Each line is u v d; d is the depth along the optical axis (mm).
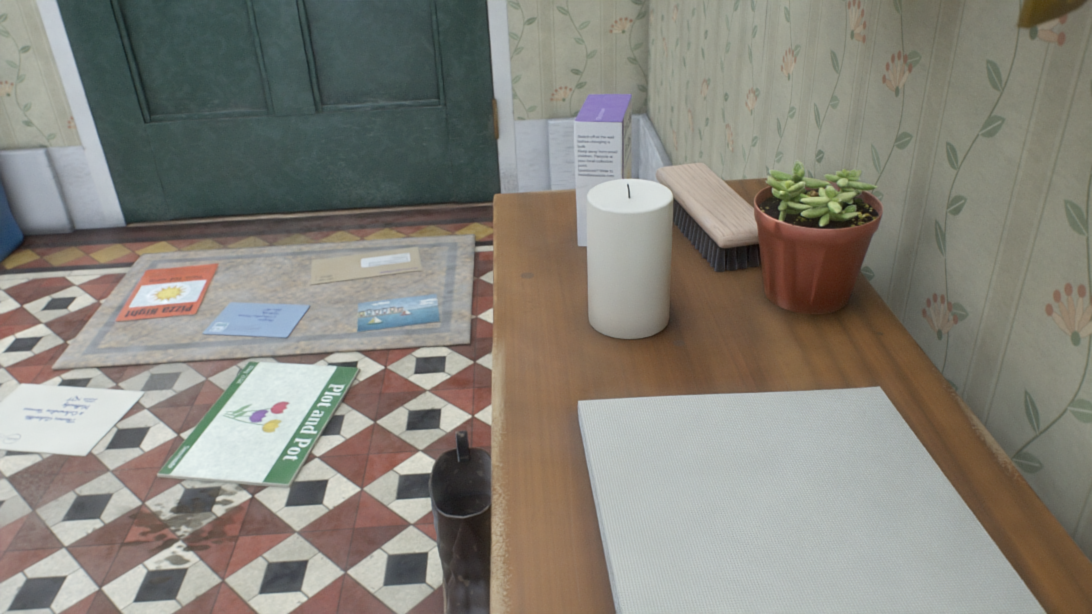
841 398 534
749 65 1080
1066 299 476
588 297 637
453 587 902
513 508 476
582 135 705
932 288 631
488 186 2008
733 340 613
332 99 1907
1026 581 417
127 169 1949
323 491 1192
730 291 675
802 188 614
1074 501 479
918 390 553
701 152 1392
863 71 731
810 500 459
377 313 1593
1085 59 448
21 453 1295
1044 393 501
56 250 1917
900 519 444
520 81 1888
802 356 592
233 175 1967
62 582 1068
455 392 1381
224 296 1682
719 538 437
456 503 1009
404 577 1051
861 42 732
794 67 909
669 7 1591
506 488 490
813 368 579
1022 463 528
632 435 511
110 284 1762
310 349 1500
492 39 1842
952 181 593
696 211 727
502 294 687
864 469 477
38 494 1213
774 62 977
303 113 1904
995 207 541
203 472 1229
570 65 1876
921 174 638
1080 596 408
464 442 955
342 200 2009
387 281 1706
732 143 1189
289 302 1649
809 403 531
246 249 1863
